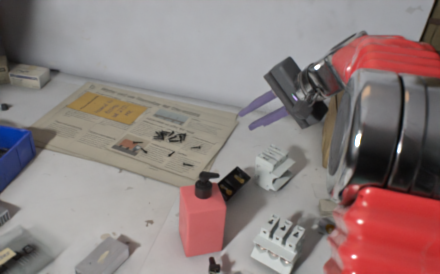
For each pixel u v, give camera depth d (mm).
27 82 1359
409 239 274
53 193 977
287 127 1274
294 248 791
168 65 1347
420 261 273
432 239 270
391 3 1080
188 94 1386
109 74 1428
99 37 1360
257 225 932
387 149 270
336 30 1150
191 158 1105
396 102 276
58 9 1345
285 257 789
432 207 274
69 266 816
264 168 1004
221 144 1167
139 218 927
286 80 758
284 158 1023
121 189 1001
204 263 839
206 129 1229
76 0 1311
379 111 274
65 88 1383
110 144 1134
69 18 1352
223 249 871
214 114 1305
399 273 272
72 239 870
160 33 1294
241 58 1266
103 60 1404
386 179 282
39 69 1384
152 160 1088
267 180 1014
